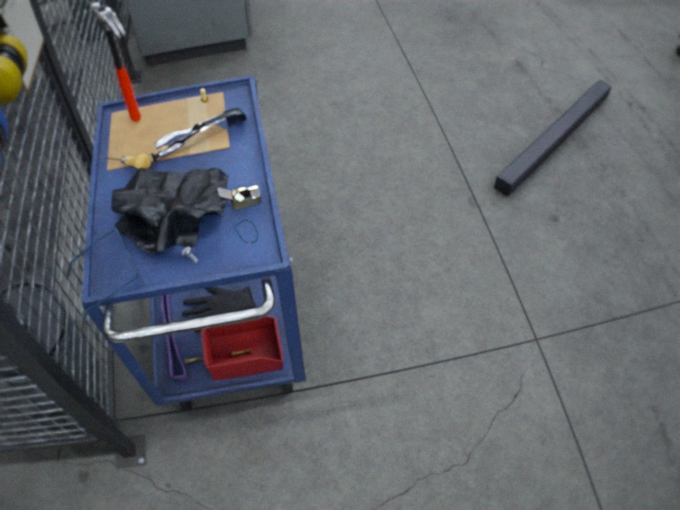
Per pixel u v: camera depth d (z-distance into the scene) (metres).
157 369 1.567
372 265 2.021
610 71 2.707
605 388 1.732
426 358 1.812
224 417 1.702
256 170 1.277
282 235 1.154
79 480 1.569
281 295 1.184
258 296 1.718
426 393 1.743
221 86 1.452
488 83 2.614
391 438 1.662
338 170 2.285
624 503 1.508
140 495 1.553
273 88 2.592
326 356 1.821
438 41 2.813
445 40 2.820
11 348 0.999
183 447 1.644
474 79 2.630
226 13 2.567
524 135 2.406
